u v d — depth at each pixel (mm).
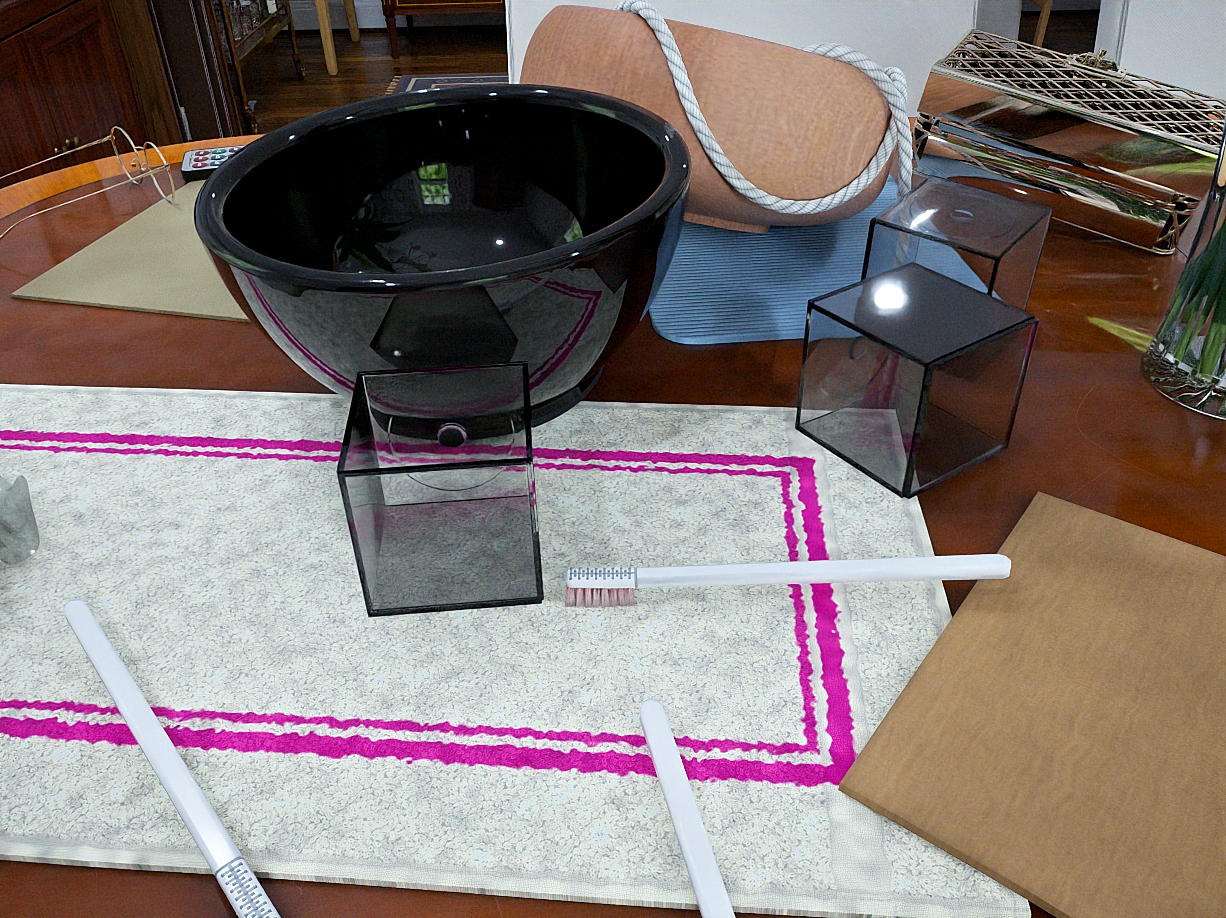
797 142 604
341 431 556
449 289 429
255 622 437
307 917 331
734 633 426
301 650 423
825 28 1002
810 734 382
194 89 2809
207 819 341
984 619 425
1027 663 405
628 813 356
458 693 402
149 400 587
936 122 749
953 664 403
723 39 589
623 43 599
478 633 429
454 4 4068
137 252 761
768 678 405
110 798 365
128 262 747
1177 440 539
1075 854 336
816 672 407
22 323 677
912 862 338
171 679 411
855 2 993
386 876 338
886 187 833
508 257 638
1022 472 519
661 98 593
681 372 607
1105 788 358
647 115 564
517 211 639
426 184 635
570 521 488
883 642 420
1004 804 351
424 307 434
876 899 328
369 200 622
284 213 577
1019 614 429
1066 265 716
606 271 459
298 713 395
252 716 395
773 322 647
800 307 663
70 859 346
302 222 589
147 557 473
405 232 634
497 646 422
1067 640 417
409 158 626
